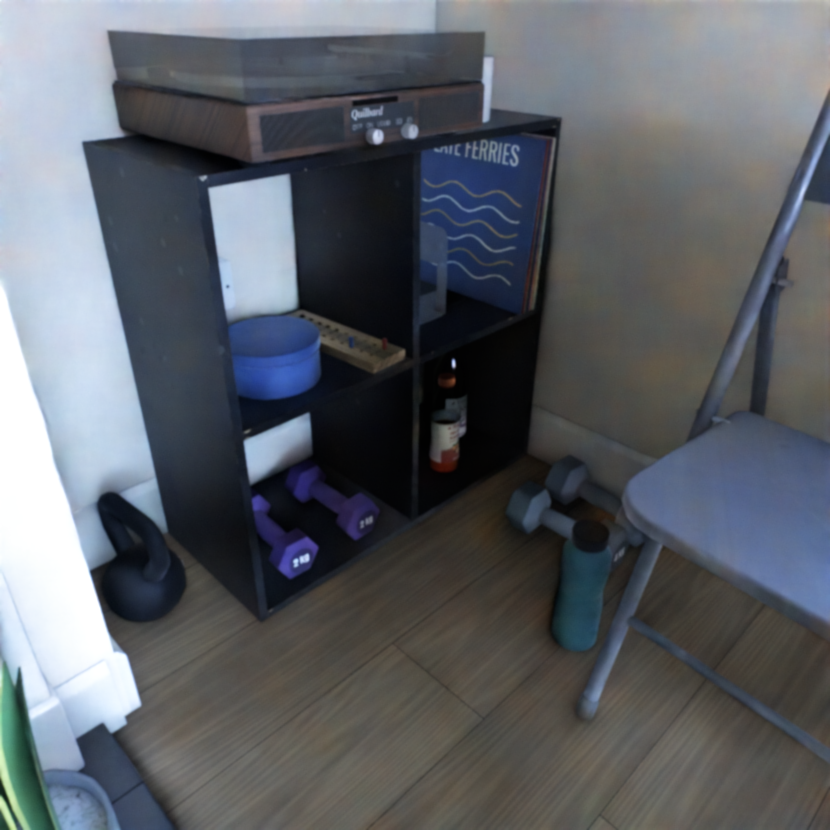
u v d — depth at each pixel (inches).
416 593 47.41
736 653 43.22
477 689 40.83
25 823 24.17
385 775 36.25
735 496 28.21
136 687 40.78
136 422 48.09
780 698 40.44
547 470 59.98
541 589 47.82
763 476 29.45
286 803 34.95
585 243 51.09
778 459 30.59
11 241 38.57
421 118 37.15
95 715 36.99
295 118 31.85
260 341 41.64
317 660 42.54
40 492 30.91
